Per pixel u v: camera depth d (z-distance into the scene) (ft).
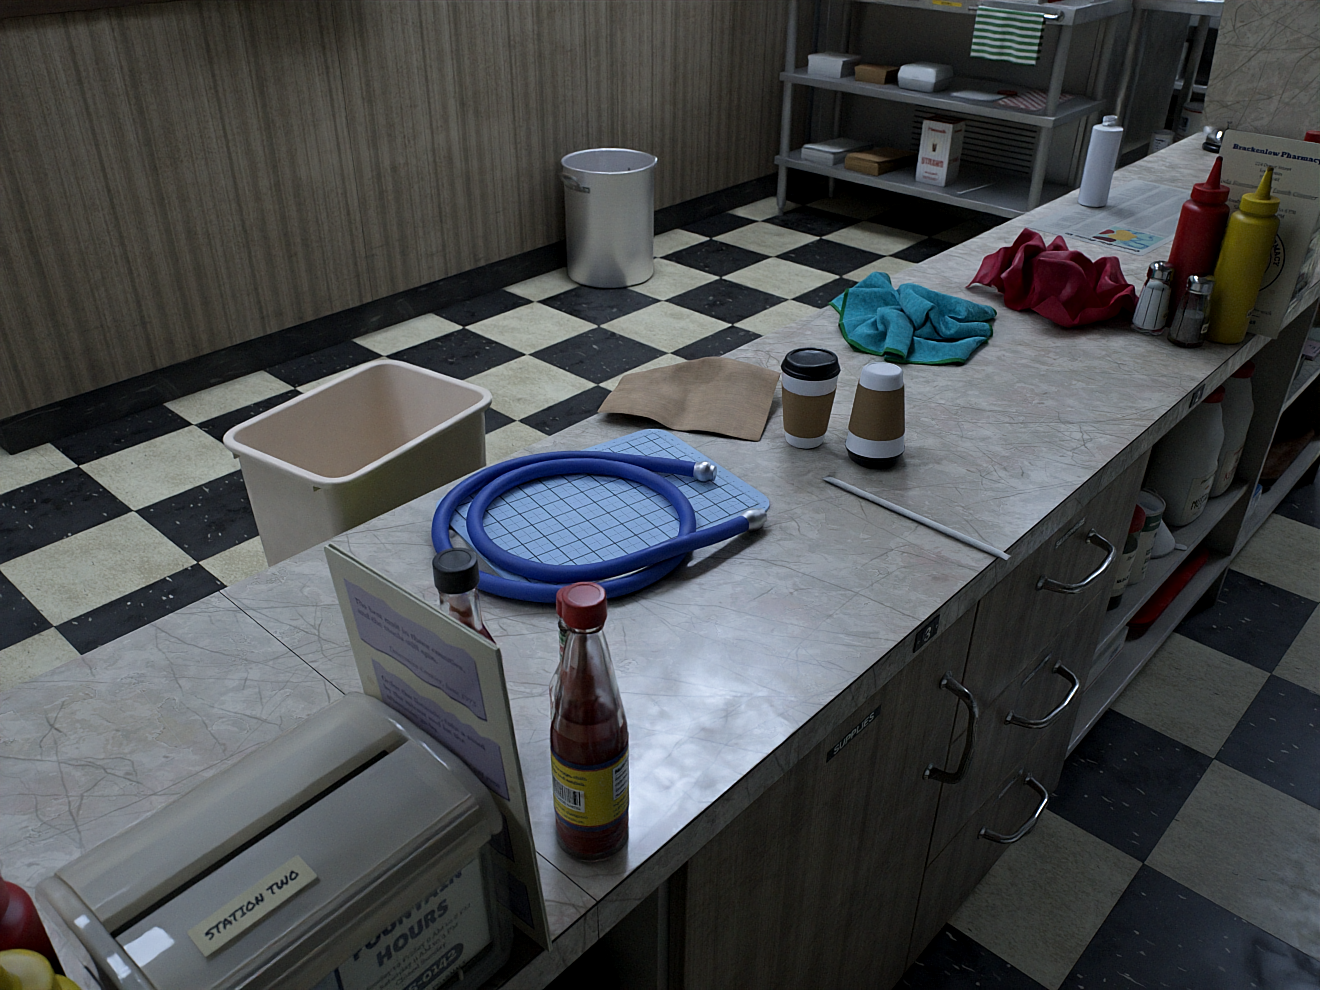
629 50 12.509
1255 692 6.655
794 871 3.211
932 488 3.872
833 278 12.718
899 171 13.768
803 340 4.982
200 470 8.871
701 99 13.704
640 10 12.412
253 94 9.465
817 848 3.283
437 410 6.723
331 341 10.965
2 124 8.144
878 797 3.526
